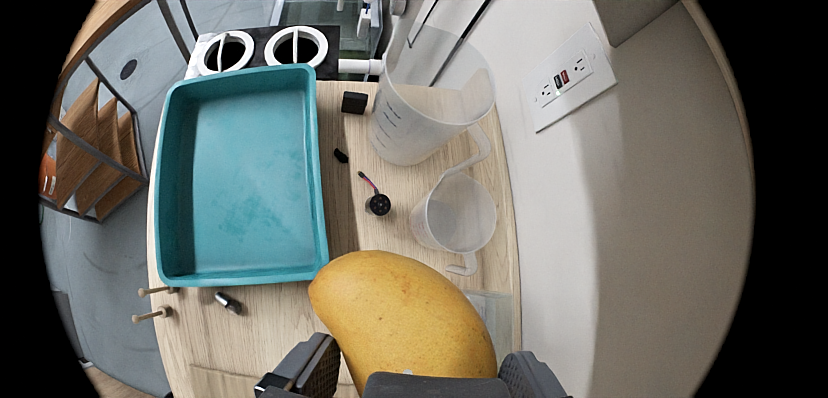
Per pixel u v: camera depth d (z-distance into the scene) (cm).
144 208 106.6
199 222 36.9
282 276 33.7
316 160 37.6
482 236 46.9
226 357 34.0
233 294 36.6
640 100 19.4
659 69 16.1
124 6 30.3
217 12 135.4
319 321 39.0
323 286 11.5
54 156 80.1
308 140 42.0
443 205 47.2
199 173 38.2
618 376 19.5
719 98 9.5
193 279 30.4
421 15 76.7
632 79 19.8
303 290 39.4
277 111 43.2
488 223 45.1
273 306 37.8
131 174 91.1
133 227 102.7
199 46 41.9
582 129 27.9
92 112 64.3
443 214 46.9
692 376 9.1
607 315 23.5
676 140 15.8
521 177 40.0
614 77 21.7
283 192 41.1
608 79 22.5
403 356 10.1
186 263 35.1
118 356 80.7
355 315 10.8
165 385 88.5
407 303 11.0
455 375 10.0
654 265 18.4
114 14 29.1
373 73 82.9
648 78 17.7
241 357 34.7
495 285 42.7
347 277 11.4
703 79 10.9
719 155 10.8
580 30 24.7
